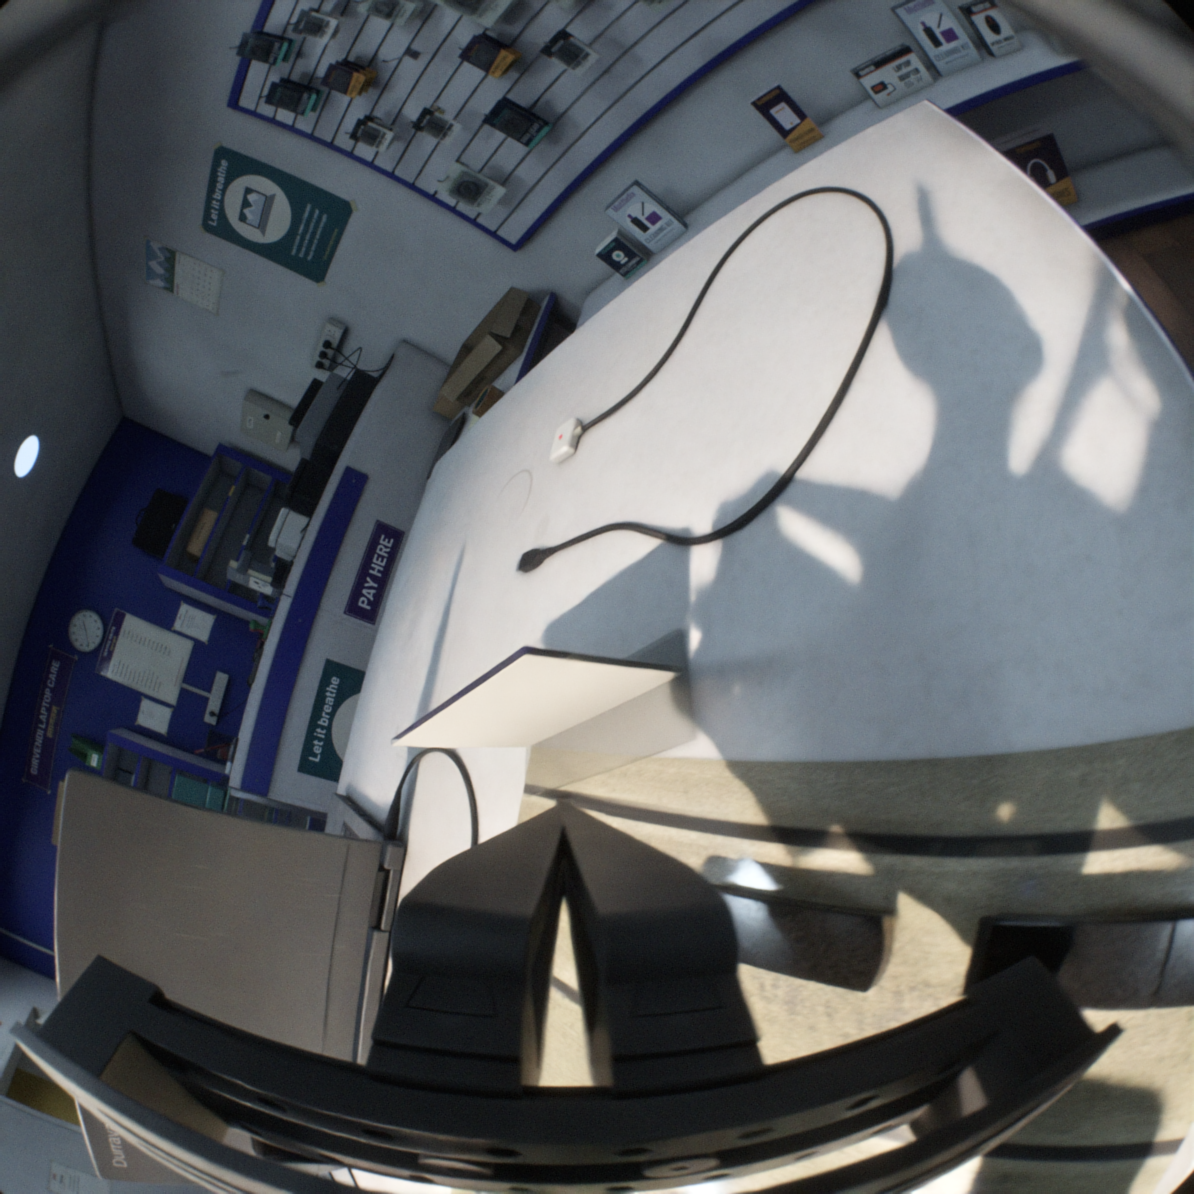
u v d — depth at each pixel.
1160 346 0.063
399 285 1.482
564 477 0.325
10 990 0.839
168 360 1.844
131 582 2.317
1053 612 0.087
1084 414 0.087
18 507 1.394
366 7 0.487
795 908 0.105
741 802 0.142
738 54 0.638
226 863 0.216
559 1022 0.154
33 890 1.396
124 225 1.026
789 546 0.165
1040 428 0.099
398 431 1.678
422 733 0.184
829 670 0.137
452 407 1.715
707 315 0.261
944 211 0.139
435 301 1.548
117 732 1.927
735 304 0.242
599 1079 0.058
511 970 0.055
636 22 0.595
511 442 0.443
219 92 0.659
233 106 0.712
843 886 0.106
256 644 2.700
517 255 1.340
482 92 0.804
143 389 2.064
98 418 1.972
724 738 0.158
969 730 0.097
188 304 1.503
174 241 1.173
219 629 2.677
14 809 1.470
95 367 1.668
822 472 0.163
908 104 0.533
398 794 0.338
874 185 0.178
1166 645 0.059
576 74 0.702
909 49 0.428
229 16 0.421
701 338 0.257
